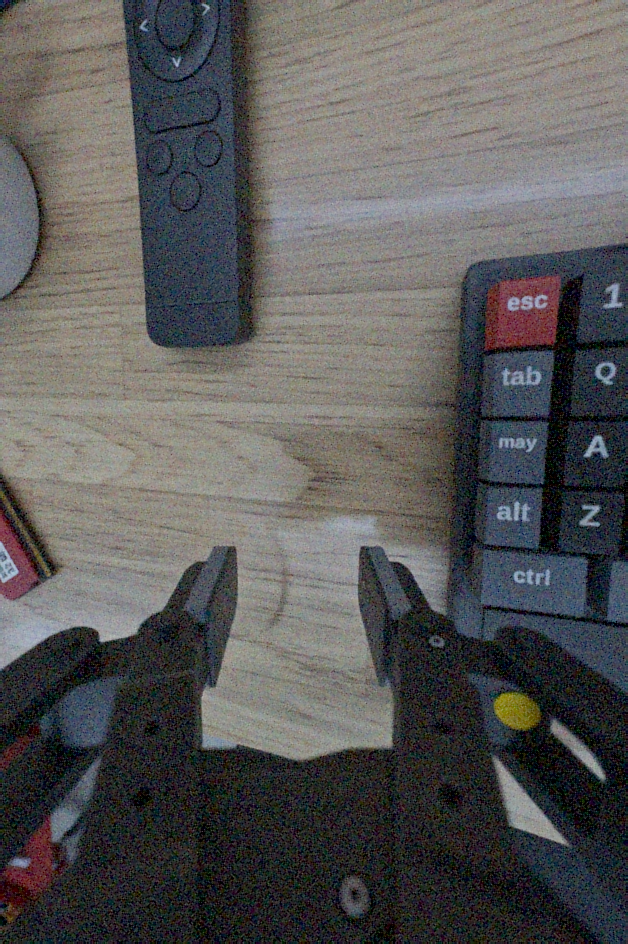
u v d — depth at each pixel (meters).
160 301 0.149
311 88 0.141
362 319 0.147
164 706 0.057
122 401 0.181
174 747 0.051
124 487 0.187
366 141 0.138
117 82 0.160
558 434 0.109
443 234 0.136
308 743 0.180
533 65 0.123
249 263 0.156
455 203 0.133
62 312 0.183
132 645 0.084
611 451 0.103
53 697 0.069
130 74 0.140
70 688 0.072
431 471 0.148
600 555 0.111
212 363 0.166
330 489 0.160
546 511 0.115
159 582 0.190
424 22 0.129
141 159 0.143
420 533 0.152
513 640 0.079
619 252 0.108
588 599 0.116
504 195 0.129
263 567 0.173
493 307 0.109
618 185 0.122
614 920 0.423
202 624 0.092
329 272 0.148
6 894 1.145
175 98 0.136
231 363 0.164
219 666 0.100
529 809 0.156
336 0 0.135
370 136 0.138
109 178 0.167
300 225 0.148
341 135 0.140
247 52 0.145
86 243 0.174
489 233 0.132
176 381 0.172
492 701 0.077
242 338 0.151
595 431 0.104
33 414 0.196
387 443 0.151
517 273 0.114
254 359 0.161
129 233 0.168
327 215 0.145
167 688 0.061
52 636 0.080
